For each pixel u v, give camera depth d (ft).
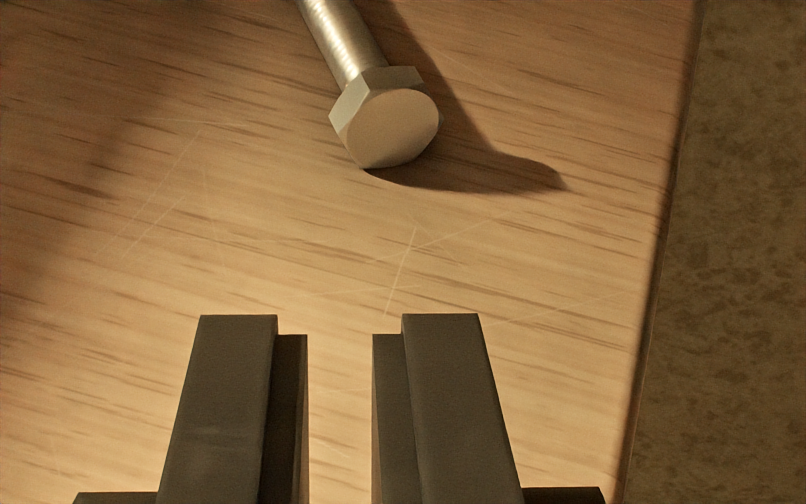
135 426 0.743
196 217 0.845
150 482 0.722
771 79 1.301
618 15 1.026
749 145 1.353
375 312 0.815
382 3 0.999
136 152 0.873
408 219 0.866
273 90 0.926
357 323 0.808
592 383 0.802
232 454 0.270
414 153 0.890
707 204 1.409
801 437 1.591
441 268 0.844
